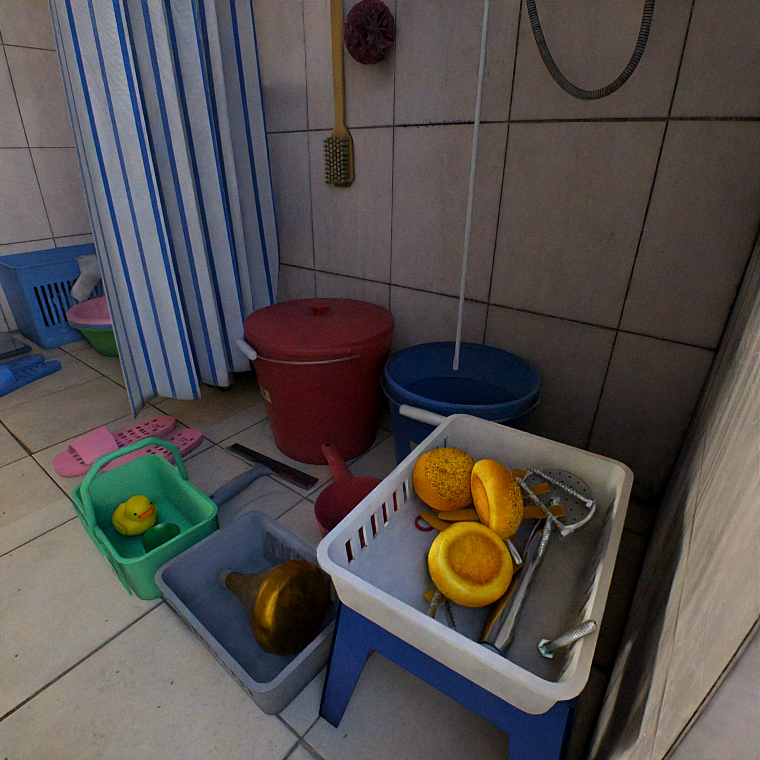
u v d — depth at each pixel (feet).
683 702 0.624
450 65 2.593
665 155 2.125
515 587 1.236
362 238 3.457
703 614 0.705
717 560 0.745
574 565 1.411
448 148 2.785
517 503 1.293
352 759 1.574
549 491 1.504
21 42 4.826
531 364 2.968
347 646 1.474
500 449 1.831
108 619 2.058
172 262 2.802
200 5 2.435
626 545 2.509
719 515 0.861
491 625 1.136
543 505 1.447
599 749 1.288
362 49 2.643
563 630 1.205
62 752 1.556
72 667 1.849
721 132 1.963
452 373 3.164
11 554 2.386
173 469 2.585
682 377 2.431
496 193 2.705
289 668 1.593
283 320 2.954
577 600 1.282
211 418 3.736
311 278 3.960
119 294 2.568
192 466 3.141
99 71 2.169
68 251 5.767
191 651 1.933
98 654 1.903
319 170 3.476
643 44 1.887
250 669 1.859
